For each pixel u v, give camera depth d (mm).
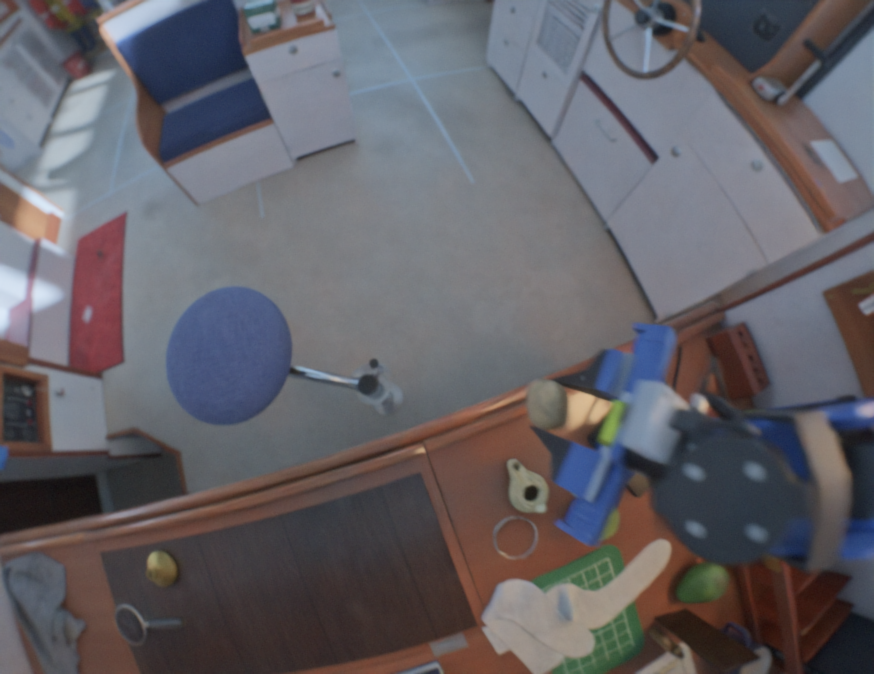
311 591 428
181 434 1295
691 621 362
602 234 1561
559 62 1317
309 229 1569
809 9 436
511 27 1487
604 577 427
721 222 897
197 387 748
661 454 143
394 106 1819
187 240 1571
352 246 1538
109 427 1293
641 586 418
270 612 415
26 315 1162
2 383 792
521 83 1669
